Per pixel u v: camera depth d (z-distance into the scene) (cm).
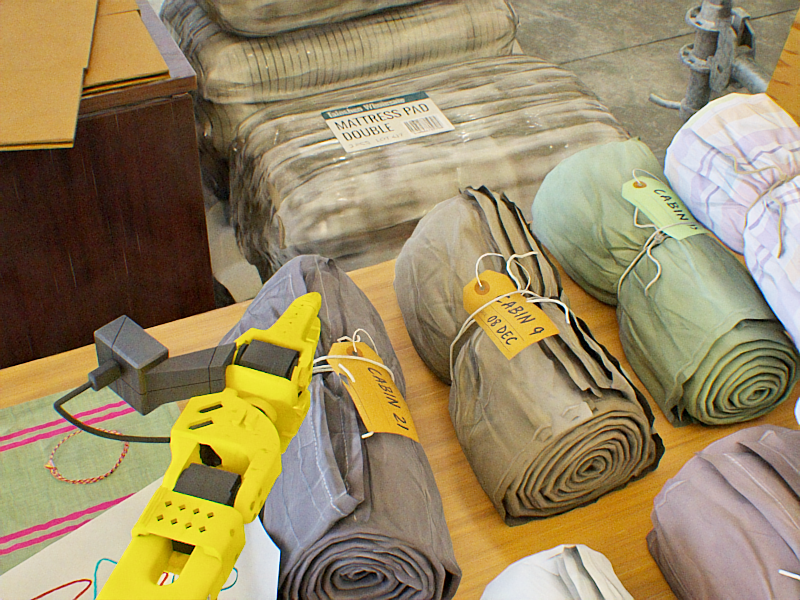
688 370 100.3
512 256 101.2
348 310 100.5
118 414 104.4
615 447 92.9
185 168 135.2
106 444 101.7
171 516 62.7
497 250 103.1
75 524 95.2
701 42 247.4
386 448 86.8
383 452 86.4
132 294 143.0
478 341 97.7
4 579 91.0
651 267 106.9
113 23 135.4
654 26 321.7
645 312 106.5
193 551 62.3
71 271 137.1
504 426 92.9
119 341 67.8
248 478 65.2
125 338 68.0
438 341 103.3
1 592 90.2
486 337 97.7
